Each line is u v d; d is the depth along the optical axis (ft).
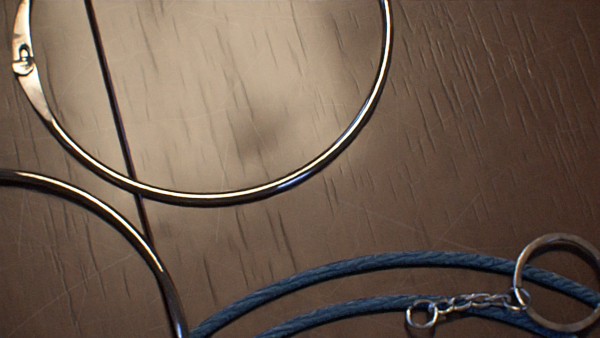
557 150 1.194
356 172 1.174
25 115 1.167
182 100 1.182
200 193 1.149
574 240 1.152
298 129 1.182
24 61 1.173
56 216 1.143
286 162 1.172
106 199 1.151
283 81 1.194
